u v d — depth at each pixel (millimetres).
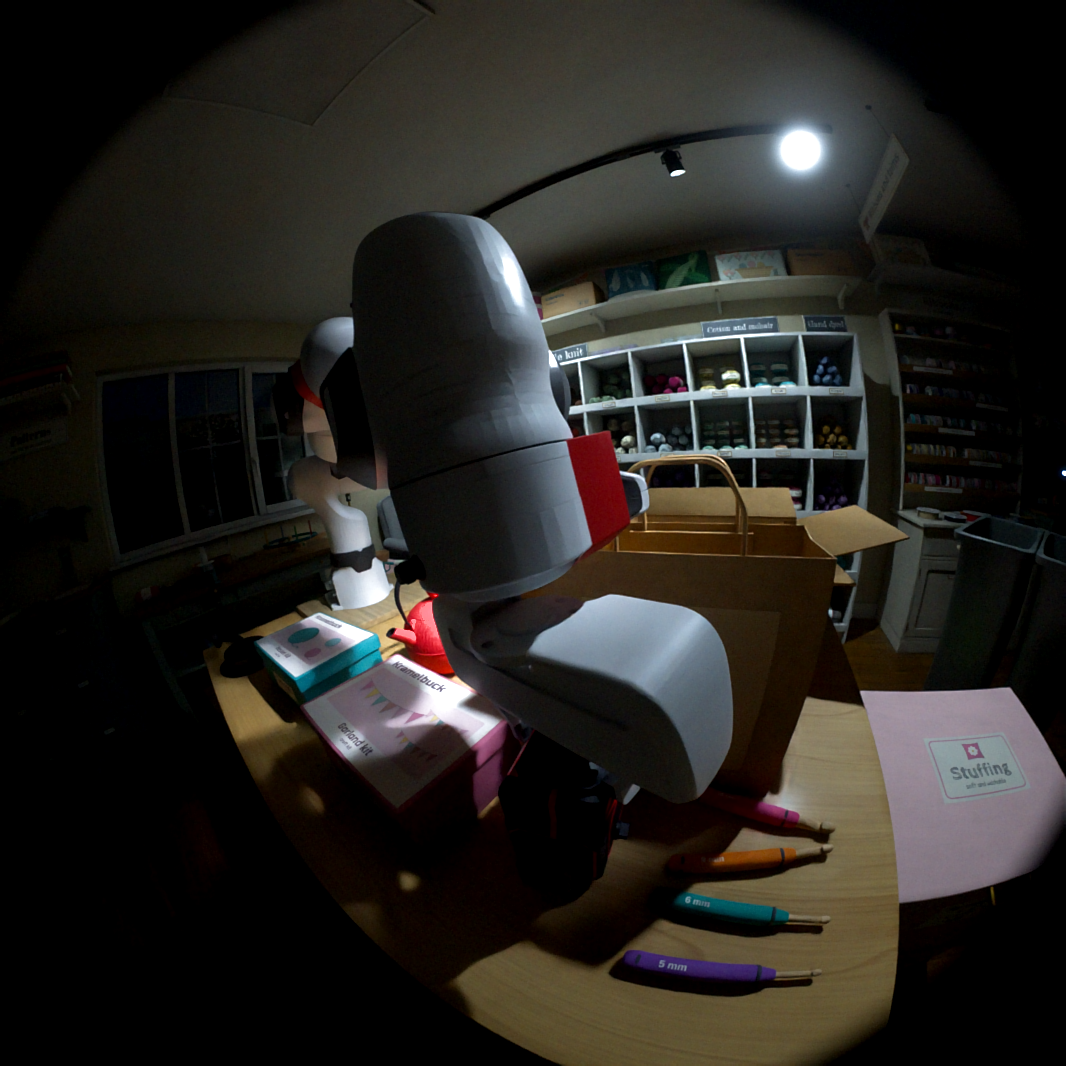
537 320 128
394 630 452
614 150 839
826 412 1466
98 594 792
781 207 999
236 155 397
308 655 420
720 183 951
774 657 200
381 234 98
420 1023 225
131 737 758
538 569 125
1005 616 326
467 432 113
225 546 1731
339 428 150
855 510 471
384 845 220
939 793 182
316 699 321
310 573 1767
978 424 824
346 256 1376
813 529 482
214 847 562
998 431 729
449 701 322
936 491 1082
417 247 96
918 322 928
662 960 102
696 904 138
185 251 707
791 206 962
